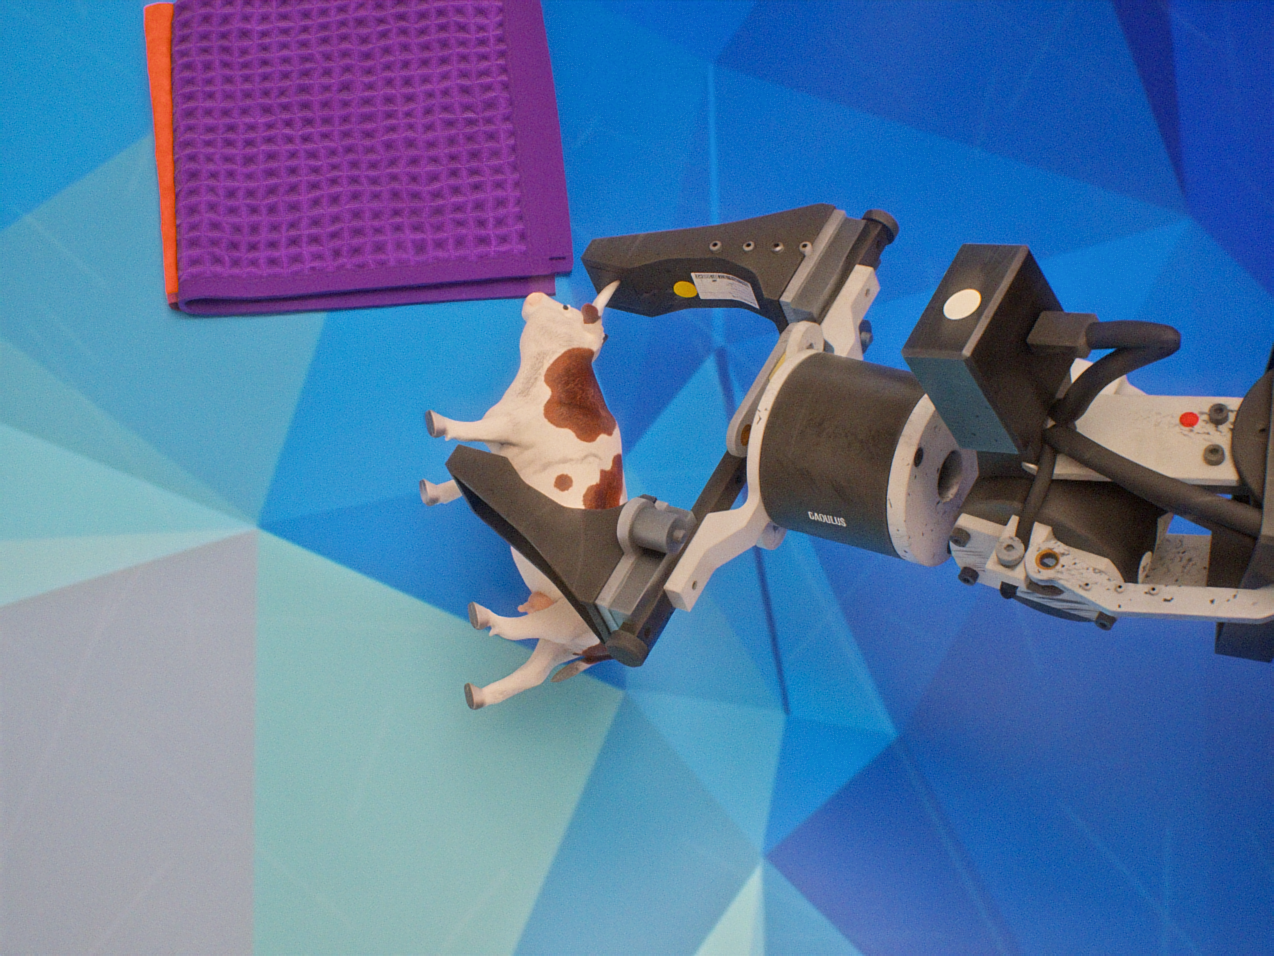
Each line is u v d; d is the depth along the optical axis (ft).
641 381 3.349
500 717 3.127
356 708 3.135
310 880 3.031
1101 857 3.034
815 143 3.525
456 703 3.137
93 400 3.344
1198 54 3.589
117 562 3.232
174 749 3.112
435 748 3.109
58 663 3.168
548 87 3.547
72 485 3.285
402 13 3.581
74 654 3.173
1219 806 3.063
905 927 2.996
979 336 2.429
